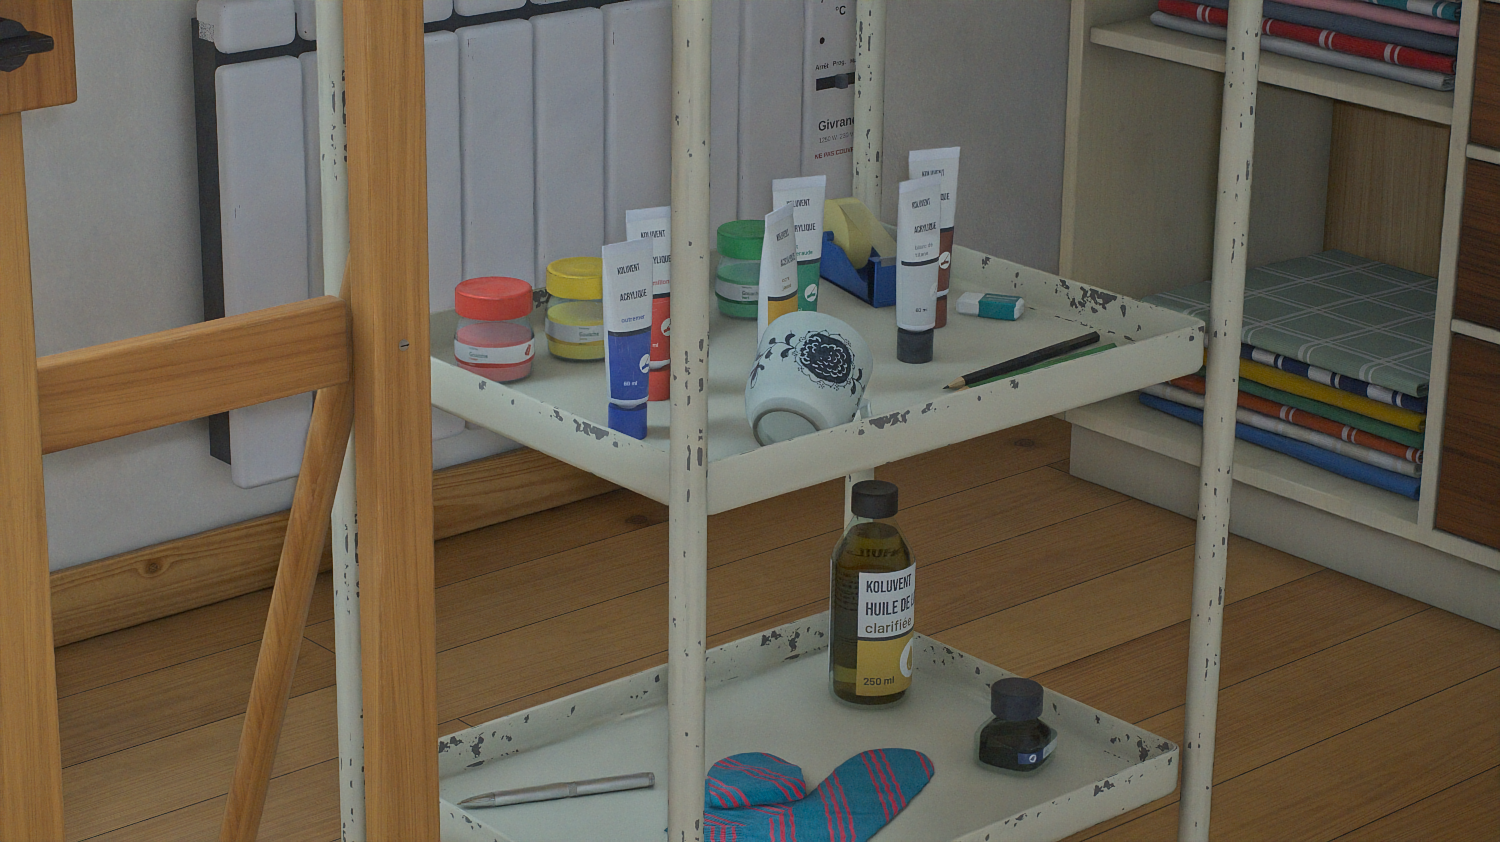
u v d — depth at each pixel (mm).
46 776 1738
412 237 1810
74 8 2724
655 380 2059
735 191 3176
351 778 2195
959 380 2094
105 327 2824
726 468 1878
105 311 2820
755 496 1900
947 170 2196
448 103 2914
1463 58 2807
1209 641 2213
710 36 1771
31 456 1681
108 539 2883
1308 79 2955
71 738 2684
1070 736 2324
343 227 2071
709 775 2235
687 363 1823
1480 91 2801
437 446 3108
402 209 1801
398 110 1781
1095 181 3212
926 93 3431
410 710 1898
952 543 3137
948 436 1999
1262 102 3355
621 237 3092
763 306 2047
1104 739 2300
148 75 2789
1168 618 2962
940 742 2316
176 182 2835
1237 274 2130
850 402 1948
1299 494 3054
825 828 2177
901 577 2337
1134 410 3252
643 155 3084
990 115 3505
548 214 3025
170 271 2855
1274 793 2613
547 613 2955
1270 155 3386
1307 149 3425
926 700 2386
